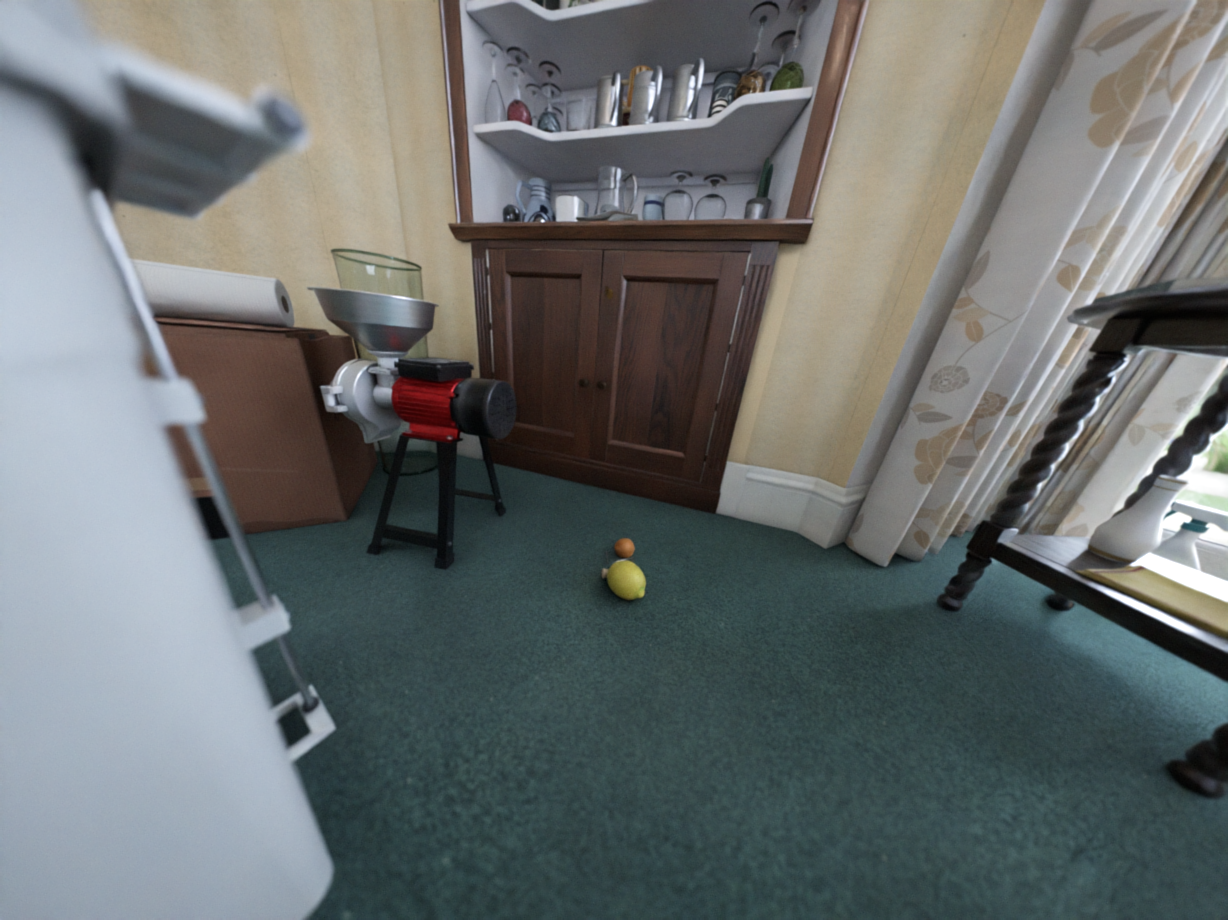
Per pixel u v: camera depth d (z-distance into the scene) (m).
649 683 0.501
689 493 1.057
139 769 0.162
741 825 0.359
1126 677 0.595
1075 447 0.945
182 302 0.675
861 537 0.867
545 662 0.518
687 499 1.067
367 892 0.294
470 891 0.299
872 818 0.375
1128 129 0.556
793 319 0.832
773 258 0.786
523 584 0.676
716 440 0.980
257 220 0.951
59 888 0.152
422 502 0.952
